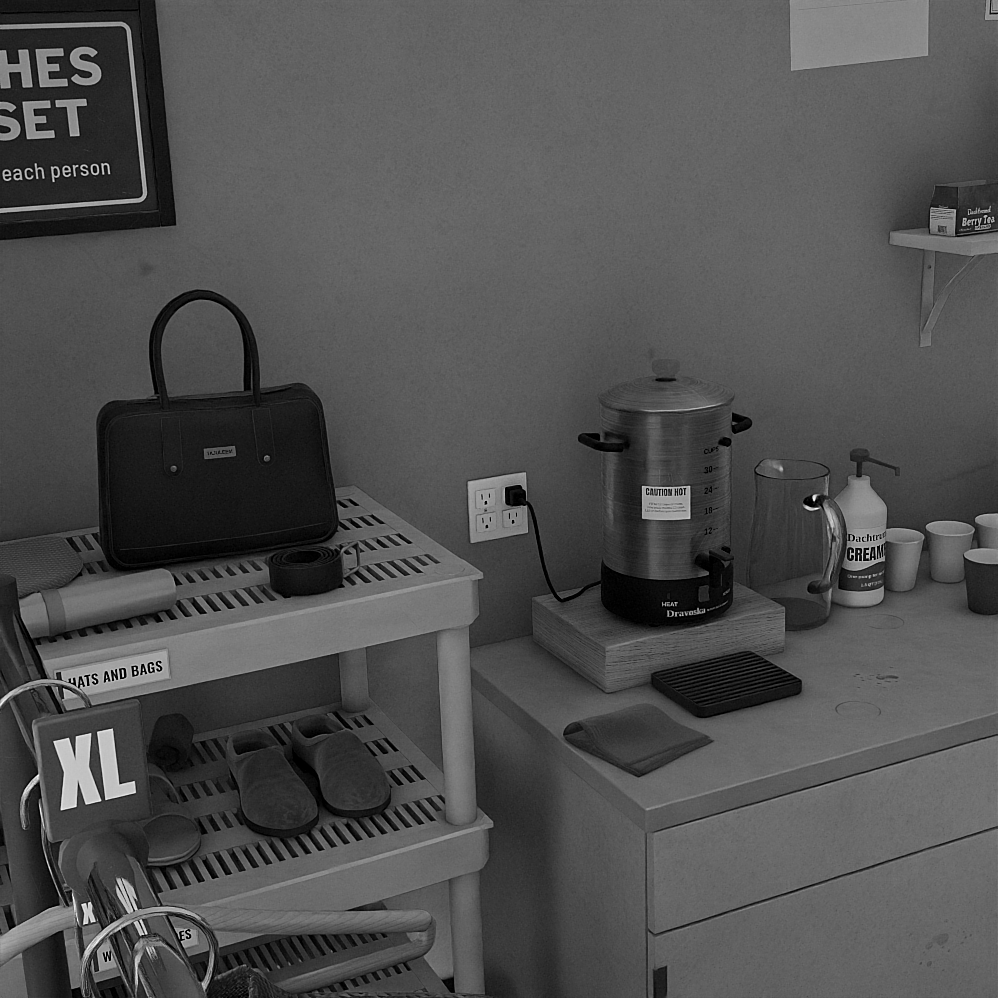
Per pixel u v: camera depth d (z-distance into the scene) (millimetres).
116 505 1845
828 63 2431
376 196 2155
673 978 1960
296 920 868
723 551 2166
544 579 2436
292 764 2105
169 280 2056
